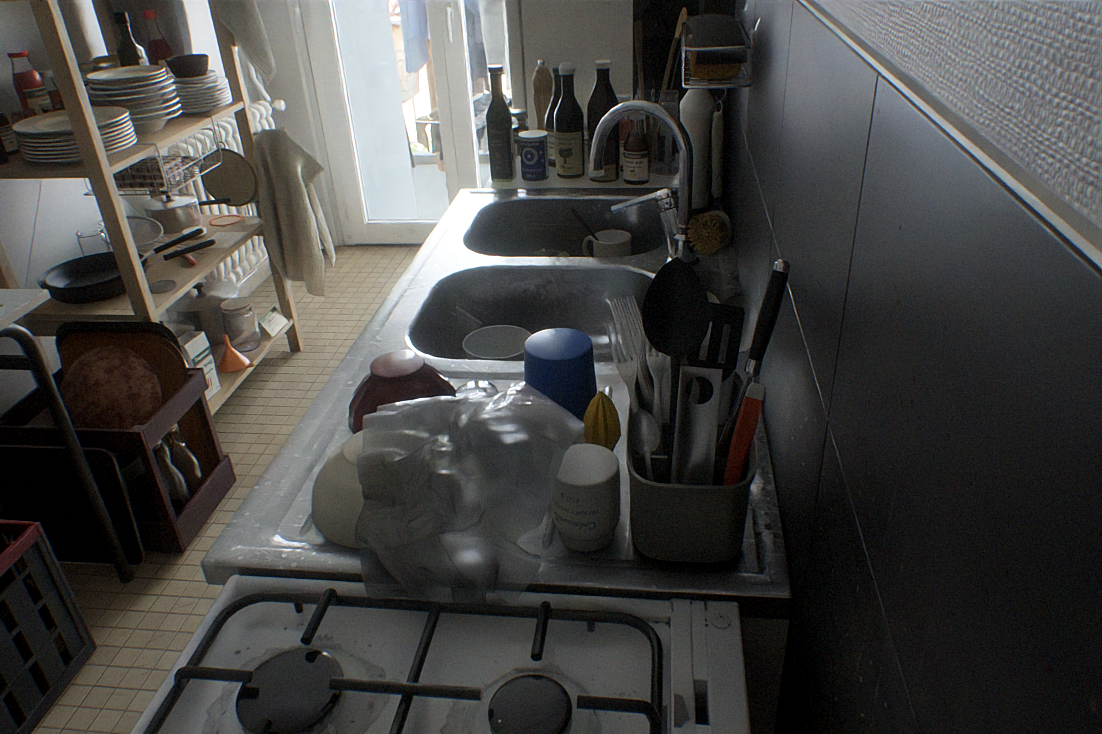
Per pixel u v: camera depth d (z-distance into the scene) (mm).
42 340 2362
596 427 851
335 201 3848
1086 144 268
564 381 969
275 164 2675
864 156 526
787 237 849
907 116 434
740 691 664
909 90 447
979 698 321
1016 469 292
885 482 461
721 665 688
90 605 1963
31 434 1949
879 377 478
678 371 795
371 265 3728
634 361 846
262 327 2906
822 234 661
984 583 318
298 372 2901
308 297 3455
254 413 2678
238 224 2723
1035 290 280
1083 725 243
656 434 806
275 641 752
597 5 2327
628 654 720
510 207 1779
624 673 702
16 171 1981
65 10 2424
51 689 1706
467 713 675
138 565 2071
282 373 2900
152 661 1806
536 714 642
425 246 1543
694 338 806
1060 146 286
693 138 1585
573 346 981
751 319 895
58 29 1793
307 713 654
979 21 363
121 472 2053
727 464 785
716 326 850
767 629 771
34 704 1664
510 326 1396
